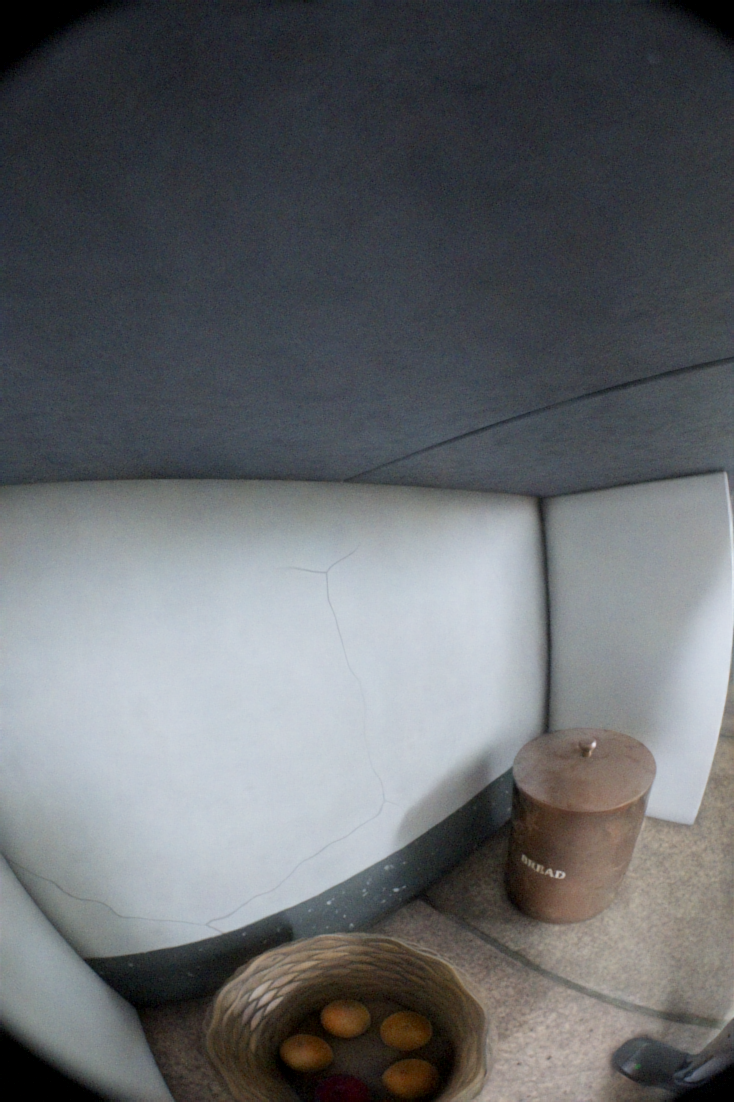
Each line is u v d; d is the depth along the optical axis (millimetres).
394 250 92
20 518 237
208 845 324
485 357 169
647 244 74
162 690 326
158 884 267
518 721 751
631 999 157
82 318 85
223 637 377
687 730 544
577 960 282
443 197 69
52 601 258
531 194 65
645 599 641
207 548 370
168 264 78
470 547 654
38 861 175
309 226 77
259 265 90
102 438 196
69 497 274
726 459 399
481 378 194
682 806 517
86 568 284
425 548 588
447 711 602
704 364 150
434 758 578
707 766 491
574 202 65
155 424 198
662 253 75
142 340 112
